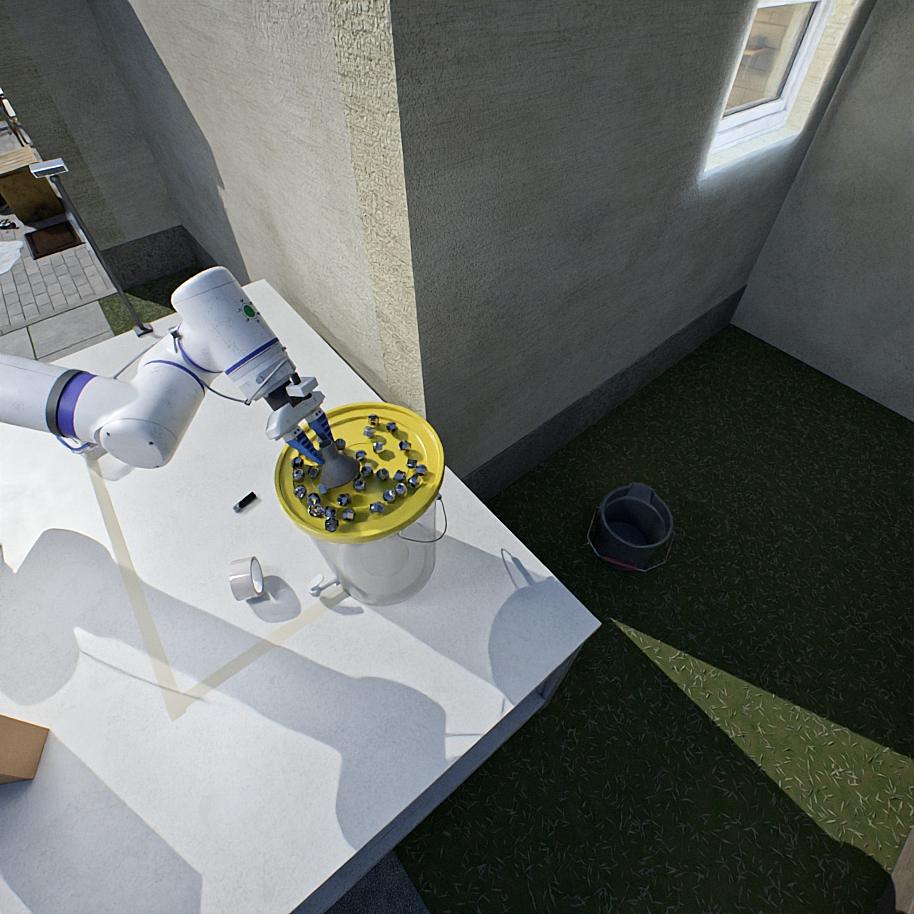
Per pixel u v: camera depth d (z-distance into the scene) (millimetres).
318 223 1544
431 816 1527
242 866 799
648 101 1413
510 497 2356
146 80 2416
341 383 1610
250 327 715
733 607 1982
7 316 3405
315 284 1857
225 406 1542
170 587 1138
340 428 979
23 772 854
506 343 1684
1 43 2523
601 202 1560
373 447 917
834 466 2469
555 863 1444
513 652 1044
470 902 1382
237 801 861
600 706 1739
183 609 1103
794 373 2950
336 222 1433
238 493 1320
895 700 1731
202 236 3234
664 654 1863
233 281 717
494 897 1392
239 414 1519
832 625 1923
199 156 2303
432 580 1155
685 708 1733
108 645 1045
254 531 1242
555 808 1539
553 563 2126
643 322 2346
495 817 1525
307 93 1191
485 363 1672
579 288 1782
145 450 661
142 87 2560
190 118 2113
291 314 1874
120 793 865
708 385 2878
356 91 1024
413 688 996
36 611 1094
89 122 2967
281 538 1229
